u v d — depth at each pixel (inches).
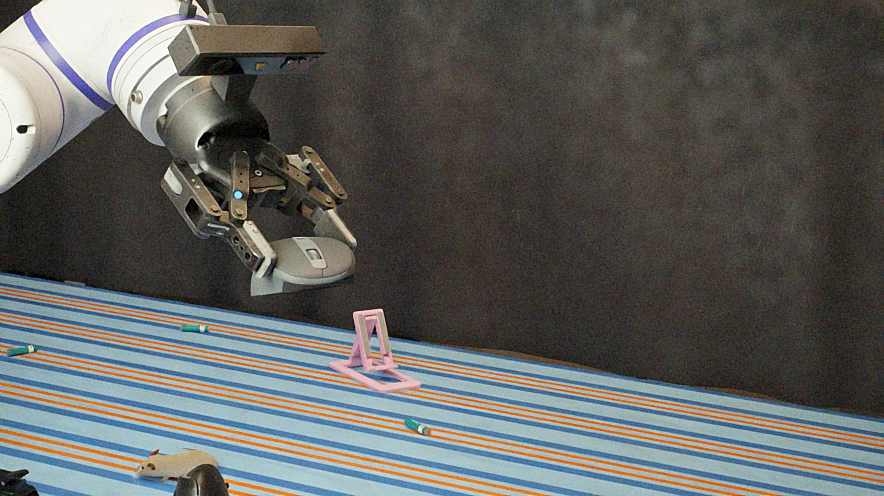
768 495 54.42
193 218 33.45
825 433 63.52
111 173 83.29
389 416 61.65
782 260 67.74
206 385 64.66
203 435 57.23
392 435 58.92
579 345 73.13
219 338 73.80
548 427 61.58
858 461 59.61
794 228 67.13
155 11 36.14
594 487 54.01
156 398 62.04
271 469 53.61
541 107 71.66
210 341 73.02
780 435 62.72
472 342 75.51
